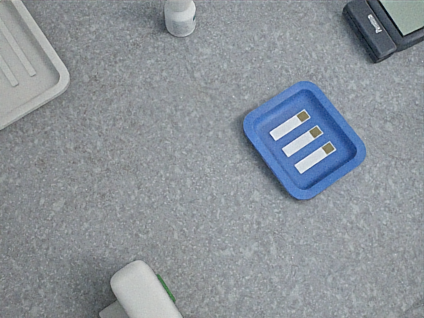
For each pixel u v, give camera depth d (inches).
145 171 15.69
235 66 16.76
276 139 15.83
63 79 15.89
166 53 16.86
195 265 14.89
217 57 16.84
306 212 15.39
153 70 16.67
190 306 14.56
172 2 15.43
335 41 17.07
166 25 16.86
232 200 15.46
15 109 15.58
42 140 15.93
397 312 14.59
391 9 16.62
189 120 16.19
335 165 15.66
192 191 15.53
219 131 16.10
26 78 16.40
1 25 16.86
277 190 15.57
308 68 16.77
